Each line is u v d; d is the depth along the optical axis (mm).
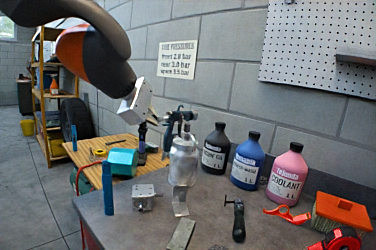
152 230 403
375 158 470
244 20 711
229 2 740
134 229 398
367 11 410
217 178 681
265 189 634
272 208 527
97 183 710
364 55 382
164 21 1020
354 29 447
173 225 428
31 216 1305
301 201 570
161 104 1123
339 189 540
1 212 1225
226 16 761
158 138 1185
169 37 1007
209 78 868
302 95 612
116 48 364
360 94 469
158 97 1136
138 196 453
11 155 2182
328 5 483
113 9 1397
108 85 426
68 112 1703
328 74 526
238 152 623
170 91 1055
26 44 5035
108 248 334
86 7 305
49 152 2265
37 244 1069
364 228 349
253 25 690
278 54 625
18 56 4971
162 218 446
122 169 738
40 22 283
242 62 749
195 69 916
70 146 1011
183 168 567
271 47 637
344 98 522
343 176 545
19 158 2160
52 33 1999
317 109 585
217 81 841
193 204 517
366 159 491
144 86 539
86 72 382
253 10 679
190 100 964
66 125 1944
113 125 1597
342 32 474
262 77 677
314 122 597
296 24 565
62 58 360
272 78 653
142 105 510
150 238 379
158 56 1080
